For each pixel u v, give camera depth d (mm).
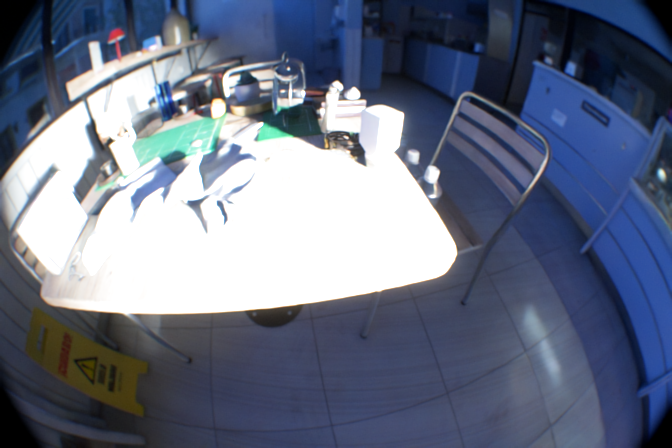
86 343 419
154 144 484
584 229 1253
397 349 841
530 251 1164
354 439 593
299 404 685
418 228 290
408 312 953
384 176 365
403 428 614
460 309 949
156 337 597
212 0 1606
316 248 267
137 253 250
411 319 930
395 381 750
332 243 273
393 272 246
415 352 828
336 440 590
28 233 124
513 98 3567
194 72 2144
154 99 1402
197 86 946
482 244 684
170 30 1112
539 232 1274
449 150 1955
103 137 376
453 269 1101
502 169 1799
